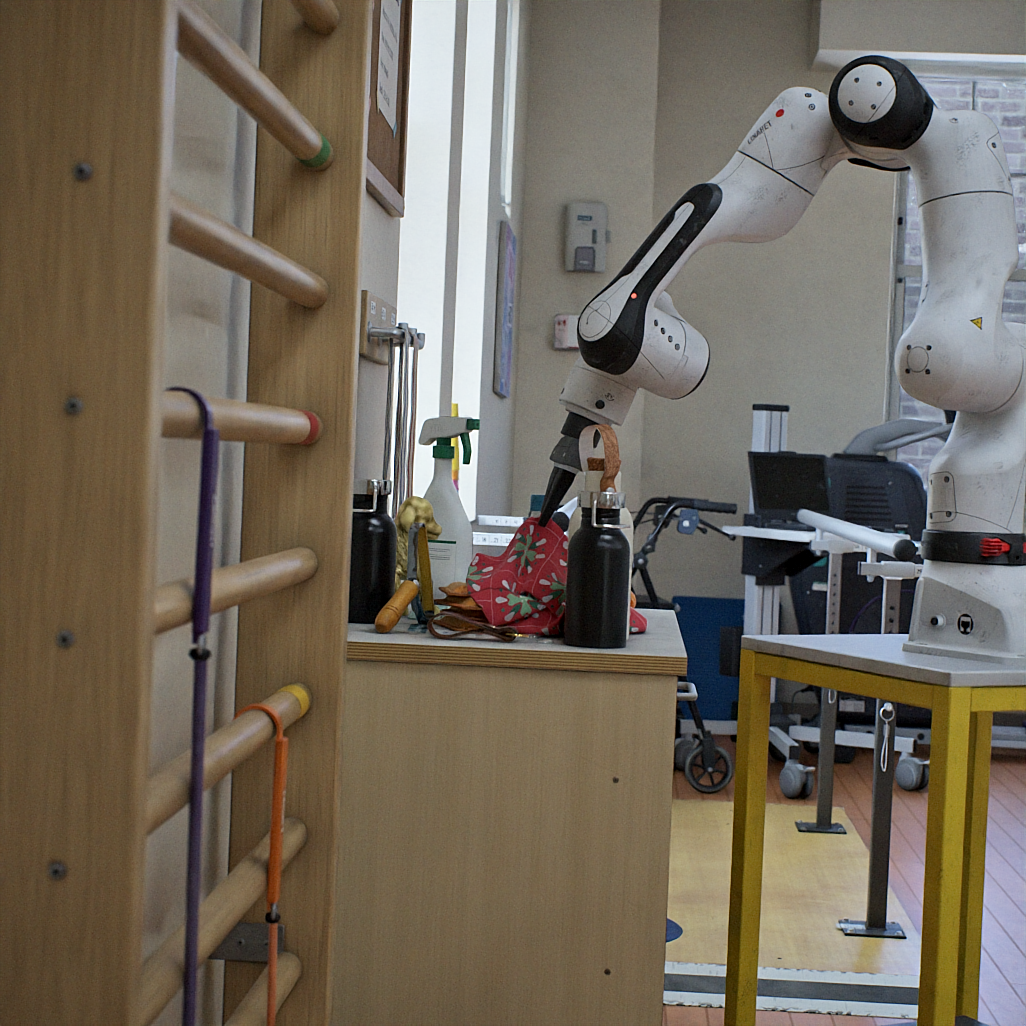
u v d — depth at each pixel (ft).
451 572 9.567
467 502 18.421
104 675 4.029
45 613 4.033
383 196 10.439
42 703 4.038
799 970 12.687
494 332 19.864
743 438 25.147
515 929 7.659
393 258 11.480
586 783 7.630
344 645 6.949
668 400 25.190
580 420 8.375
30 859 4.047
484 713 7.646
